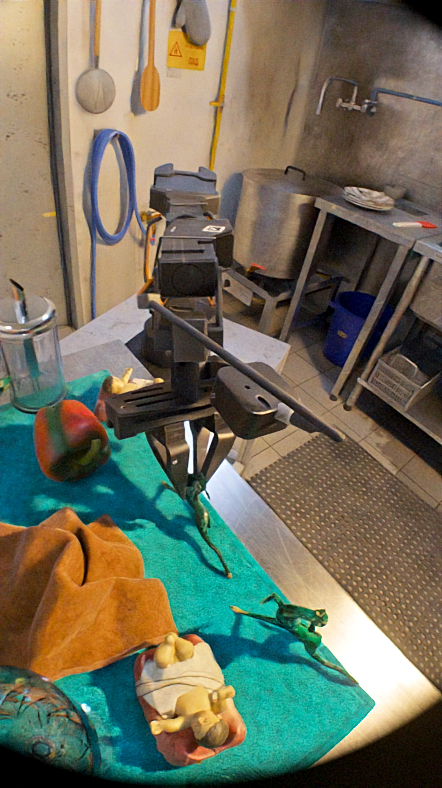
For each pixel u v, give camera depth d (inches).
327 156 77.74
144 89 53.55
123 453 17.09
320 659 11.01
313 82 73.78
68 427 14.37
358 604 42.34
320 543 48.02
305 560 14.15
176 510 15.18
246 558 13.89
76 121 53.99
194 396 11.65
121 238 68.50
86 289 73.38
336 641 11.87
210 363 11.34
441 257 45.75
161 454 13.49
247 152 75.99
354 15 60.50
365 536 49.13
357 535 49.19
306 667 11.07
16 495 14.92
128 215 66.04
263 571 13.55
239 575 13.37
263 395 9.33
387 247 73.80
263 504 15.94
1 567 12.33
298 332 87.77
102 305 77.96
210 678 9.80
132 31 50.00
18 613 11.11
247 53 62.11
